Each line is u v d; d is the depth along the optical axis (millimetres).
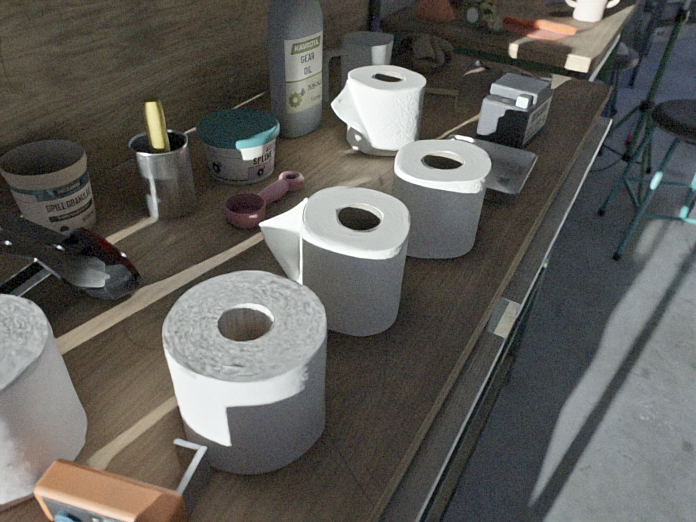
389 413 447
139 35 703
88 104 672
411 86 756
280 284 414
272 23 739
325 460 412
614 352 1692
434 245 600
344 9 1107
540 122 847
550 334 1745
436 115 925
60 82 631
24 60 587
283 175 704
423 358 495
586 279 1970
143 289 556
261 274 423
